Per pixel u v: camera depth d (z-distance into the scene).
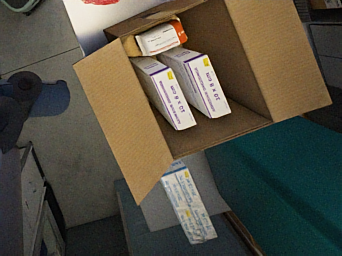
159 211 0.424
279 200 0.227
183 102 0.271
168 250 0.898
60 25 1.286
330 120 1.246
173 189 0.339
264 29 0.228
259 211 0.278
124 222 1.076
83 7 0.395
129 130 0.225
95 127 1.334
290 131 0.287
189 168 0.412
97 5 0.393
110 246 1.211
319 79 0.228
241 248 0.820
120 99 0.226
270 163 0.254
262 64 0.232
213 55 0.299
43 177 1.356
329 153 0.240
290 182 0.226
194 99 0.294
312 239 0.199
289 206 0.216
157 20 0.236
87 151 1.352
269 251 0.292
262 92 0.236
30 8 1.098
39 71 1.321
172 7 0.274
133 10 0.390
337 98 1.232
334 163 0.228
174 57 0.303
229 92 0.301
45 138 1.360
